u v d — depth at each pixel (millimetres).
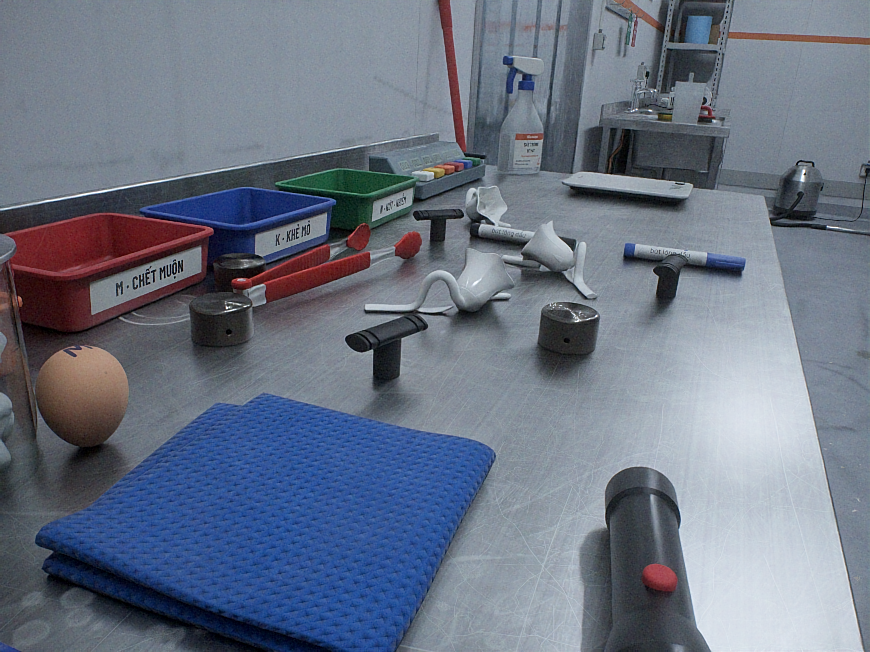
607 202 1156
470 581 288
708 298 680
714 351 548
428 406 434
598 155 4033
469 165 1250
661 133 3911
